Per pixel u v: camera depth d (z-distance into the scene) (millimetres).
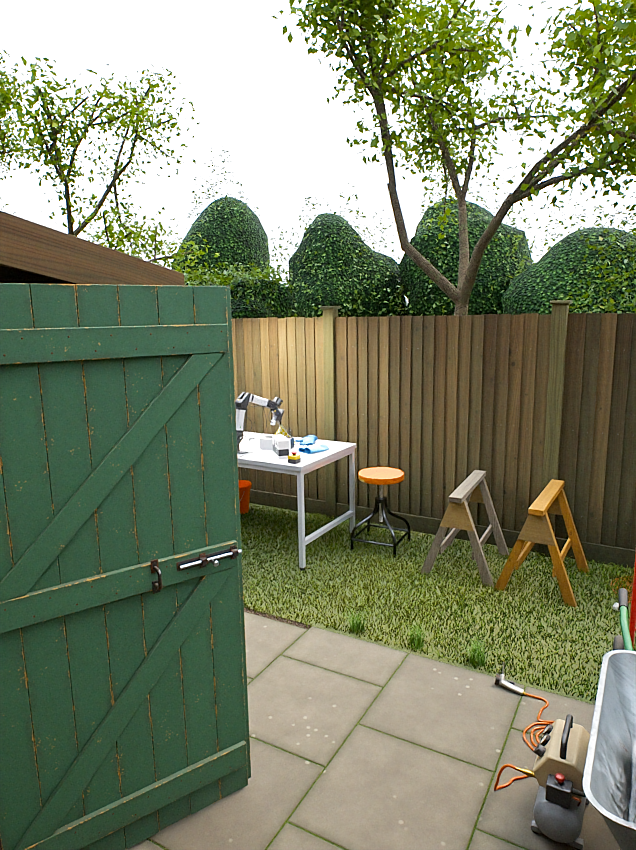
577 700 2823
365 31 6328
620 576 4098
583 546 4352
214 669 2162
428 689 2924
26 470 1698
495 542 4676
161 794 2081
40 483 1725
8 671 1747
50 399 1709
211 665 2152
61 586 1783
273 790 2320
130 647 1960
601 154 5889
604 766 1733
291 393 5394
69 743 1885
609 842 2068
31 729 1809
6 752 1776
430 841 2084
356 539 4632
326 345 5103
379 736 2605
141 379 1855
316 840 2096
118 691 1957
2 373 1628
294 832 2130
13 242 1612
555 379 4235
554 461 4334
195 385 1941
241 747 2256
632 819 1762
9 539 1698
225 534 2109
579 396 4194
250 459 4378
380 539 4844
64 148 8977
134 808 2027
